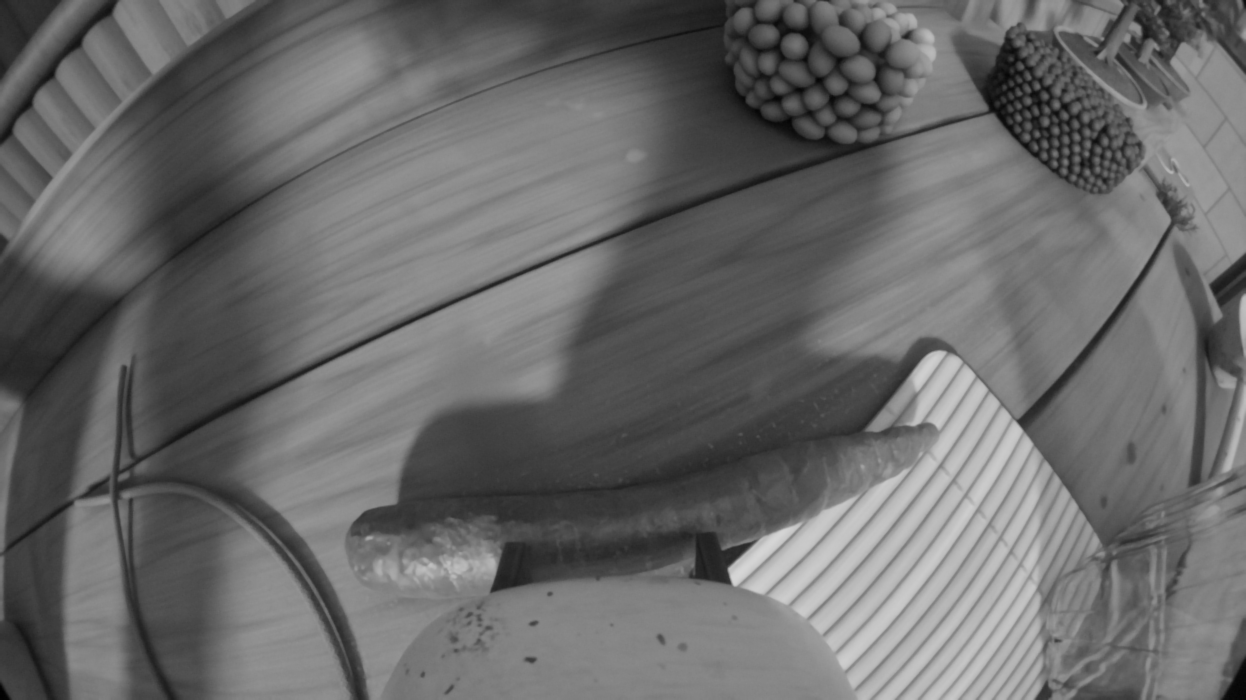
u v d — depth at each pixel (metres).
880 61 0.147
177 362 0.154
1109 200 0.168
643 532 0.099
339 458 0.134
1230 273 0.653
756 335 0.145
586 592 0.057
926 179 0.172
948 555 0.105
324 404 0.142
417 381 0.144
